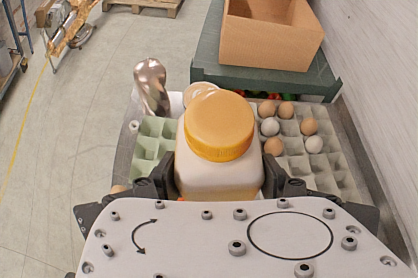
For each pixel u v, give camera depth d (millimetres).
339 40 717
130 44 1399
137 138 298
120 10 1580
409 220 382
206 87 435
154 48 1514
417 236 353
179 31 1806
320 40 581
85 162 638
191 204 60
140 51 1413
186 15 2029
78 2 847
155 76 313
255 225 55
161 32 1681
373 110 538
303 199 80
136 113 354
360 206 100
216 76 496
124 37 1406
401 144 443
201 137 87
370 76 562
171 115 399
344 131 601
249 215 60
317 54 767
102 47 1200
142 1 1659
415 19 439
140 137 304
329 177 444
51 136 474
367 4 597
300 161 452
